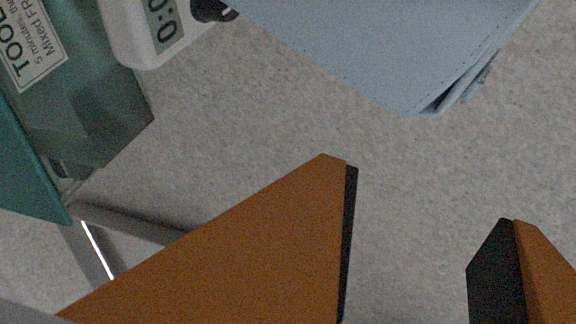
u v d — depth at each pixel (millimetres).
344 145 507
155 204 662
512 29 267
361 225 548
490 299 111
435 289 552
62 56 503
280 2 269
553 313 100
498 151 449
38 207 522
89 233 743
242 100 528
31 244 756
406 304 579
